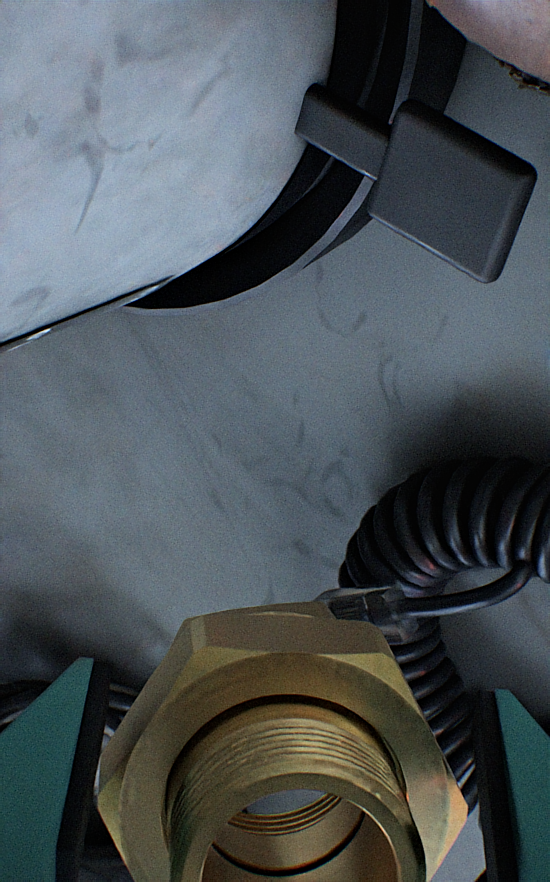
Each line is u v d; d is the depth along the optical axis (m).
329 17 0.340
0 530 0.527
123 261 0.336
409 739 0.203
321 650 0.201
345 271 0.409
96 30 0.294
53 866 0.180
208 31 0.314
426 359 0.406
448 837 0.206
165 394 0.461
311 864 0.213
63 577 0.518
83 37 0.293
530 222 0.374
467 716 0.428
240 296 0.400
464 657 0.438
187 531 0.478
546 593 0.414
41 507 0.511
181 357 0.452
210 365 0.447
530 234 0.376
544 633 0.420
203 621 0.209
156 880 0.204
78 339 0.472
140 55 0.303
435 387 0.408
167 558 0.488
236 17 0.318
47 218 0.304
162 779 0.202
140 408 0.469
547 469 0.386
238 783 0.184
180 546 0.483
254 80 0.328
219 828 0.184
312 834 0.220
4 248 0.301
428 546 0.395
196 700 0.200
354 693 0.201
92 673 0.206
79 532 0.505
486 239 0.333
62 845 0.181
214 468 0.462
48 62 0.288
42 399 0.490
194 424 0.459
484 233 0.332
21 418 0.499
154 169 0.320
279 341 0.430
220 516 0.468
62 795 0.184
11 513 0.520
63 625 0.528
